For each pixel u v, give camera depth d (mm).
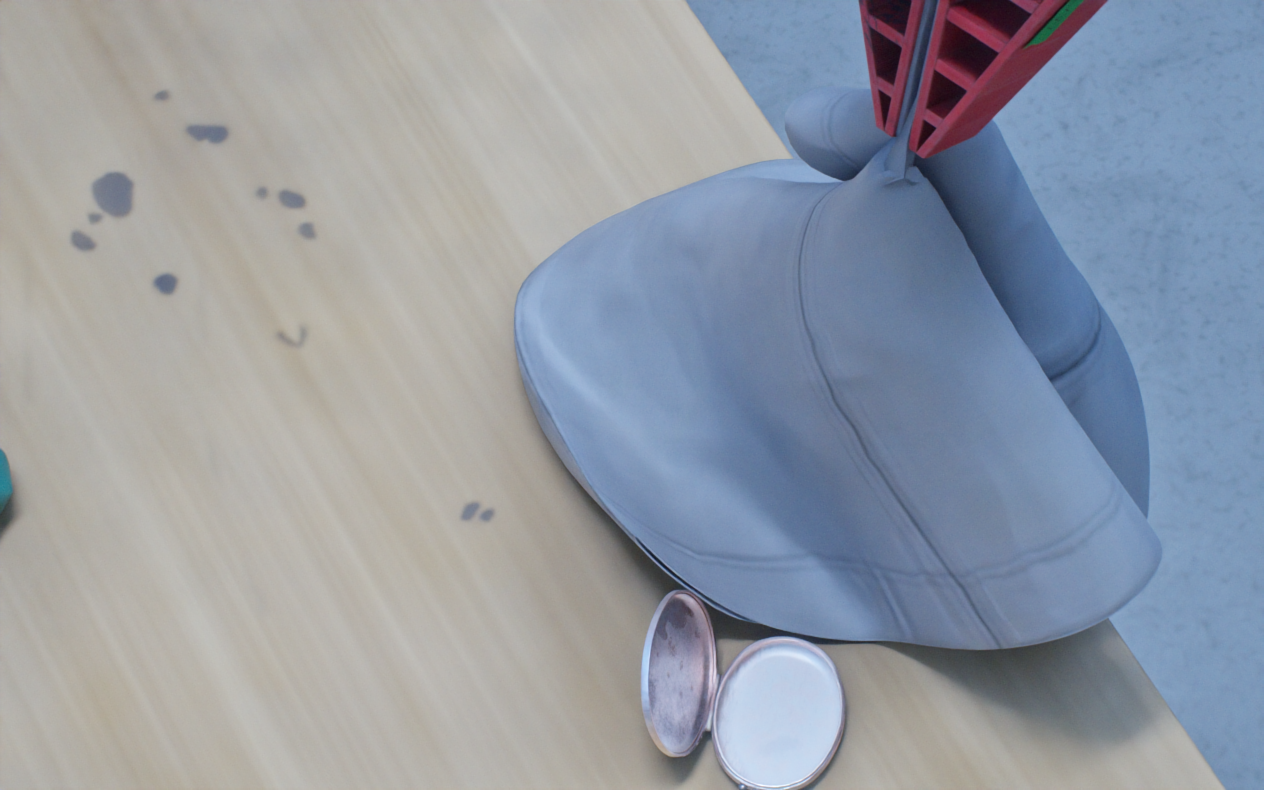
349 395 848
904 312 716
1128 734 800
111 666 815
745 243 775
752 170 872
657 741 780
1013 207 727
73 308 863
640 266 822
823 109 760
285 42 899
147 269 867
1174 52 1984
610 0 902
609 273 831
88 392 851
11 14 906
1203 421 1869
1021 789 794
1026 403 726
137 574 827
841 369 739
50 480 840
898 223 705
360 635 817
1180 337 1894
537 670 812
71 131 888
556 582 823
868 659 811
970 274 712
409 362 852
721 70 891
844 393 744
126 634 819
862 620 812
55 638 819
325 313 860
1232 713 1787
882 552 784
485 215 872
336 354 854
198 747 805
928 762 798
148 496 837
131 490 838
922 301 713
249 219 874
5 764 804
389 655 815
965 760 798
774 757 798
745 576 816
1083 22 680
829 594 815
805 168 875
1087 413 763
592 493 806
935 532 756
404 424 844
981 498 740
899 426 738
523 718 806
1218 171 1944
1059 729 801
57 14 905
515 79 891
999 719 802
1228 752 1777
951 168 711
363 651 815
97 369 854
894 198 702
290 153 883
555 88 890
